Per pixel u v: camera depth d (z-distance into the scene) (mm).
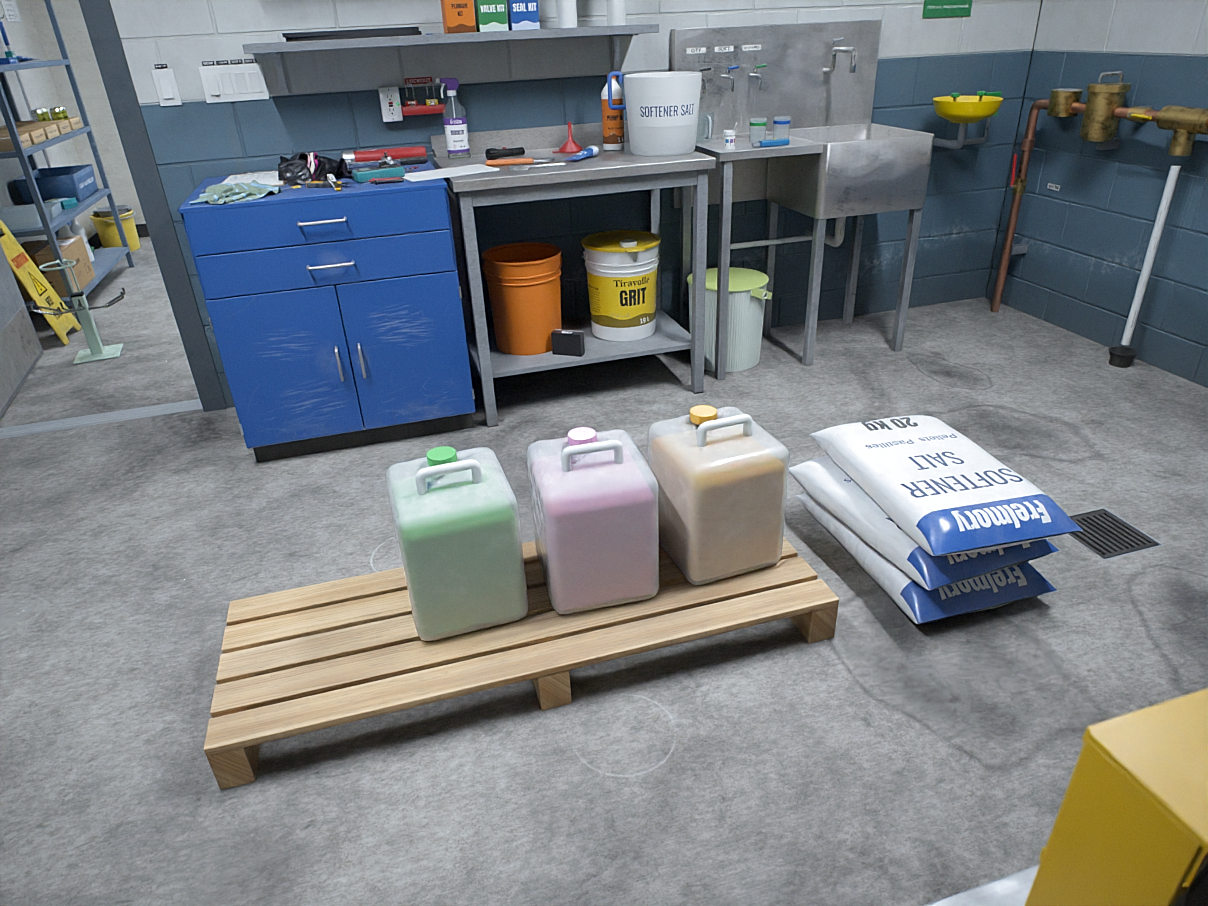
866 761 1612
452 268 2672
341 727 1746
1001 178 3844
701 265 2970
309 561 2301
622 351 3110
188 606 2140
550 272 2991
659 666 1873
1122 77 3123
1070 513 2361
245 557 2331
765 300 3678
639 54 3116
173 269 2978
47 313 3716
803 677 1823
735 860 1434
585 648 1763
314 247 2518
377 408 2820
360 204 2499
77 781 1642
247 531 2454
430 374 2819
